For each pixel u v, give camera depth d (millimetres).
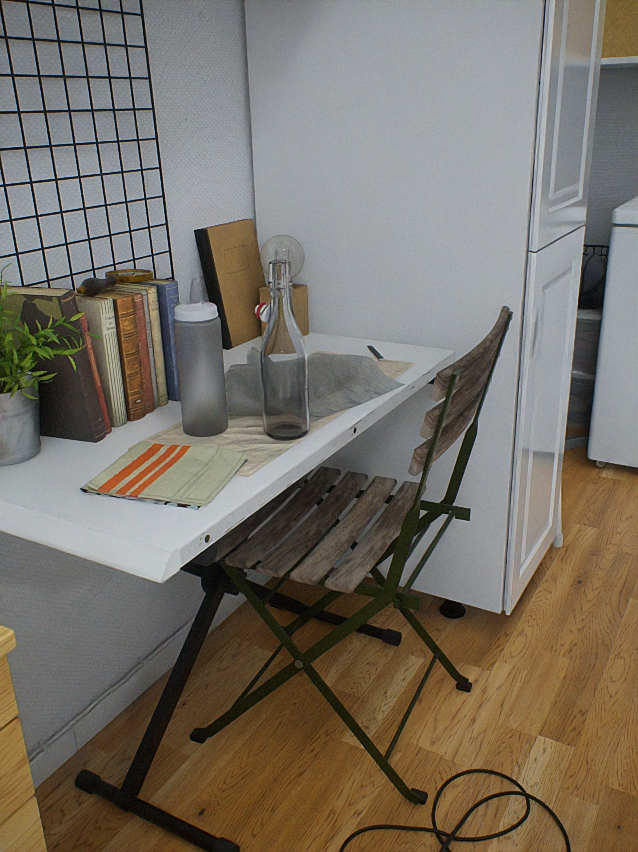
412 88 1495
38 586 1395
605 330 2472
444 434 1176
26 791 875
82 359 1154
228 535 1425
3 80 1173
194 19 1504
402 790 1399
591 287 2795
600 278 2818
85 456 1168
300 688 1688
